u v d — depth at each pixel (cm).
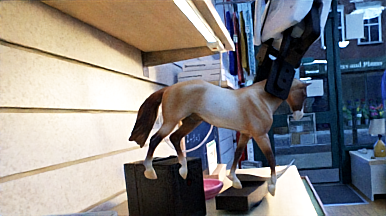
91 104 60.5
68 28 55.2
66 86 53.5
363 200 289.6
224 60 245.9
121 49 74.6
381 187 285.3
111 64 69.3
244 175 63.3
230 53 206.1
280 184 72.9
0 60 40.8
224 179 84.2
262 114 33.0
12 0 43.4
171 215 47.3
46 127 48.1
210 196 63.4
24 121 44.0
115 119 69.3
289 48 33.0
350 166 361.8
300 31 33.7
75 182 54.1
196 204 51.3
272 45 38.7
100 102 63.7
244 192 54.1
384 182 284.6
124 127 73.2
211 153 80.5
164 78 103.3
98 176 61.1
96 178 60.4
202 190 52.8
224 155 212.6
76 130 55.4
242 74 230.1
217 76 111.4
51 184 48.3
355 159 337.0
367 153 329.6
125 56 76.4
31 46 46.3
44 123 47.8
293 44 32.4
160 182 47.7
